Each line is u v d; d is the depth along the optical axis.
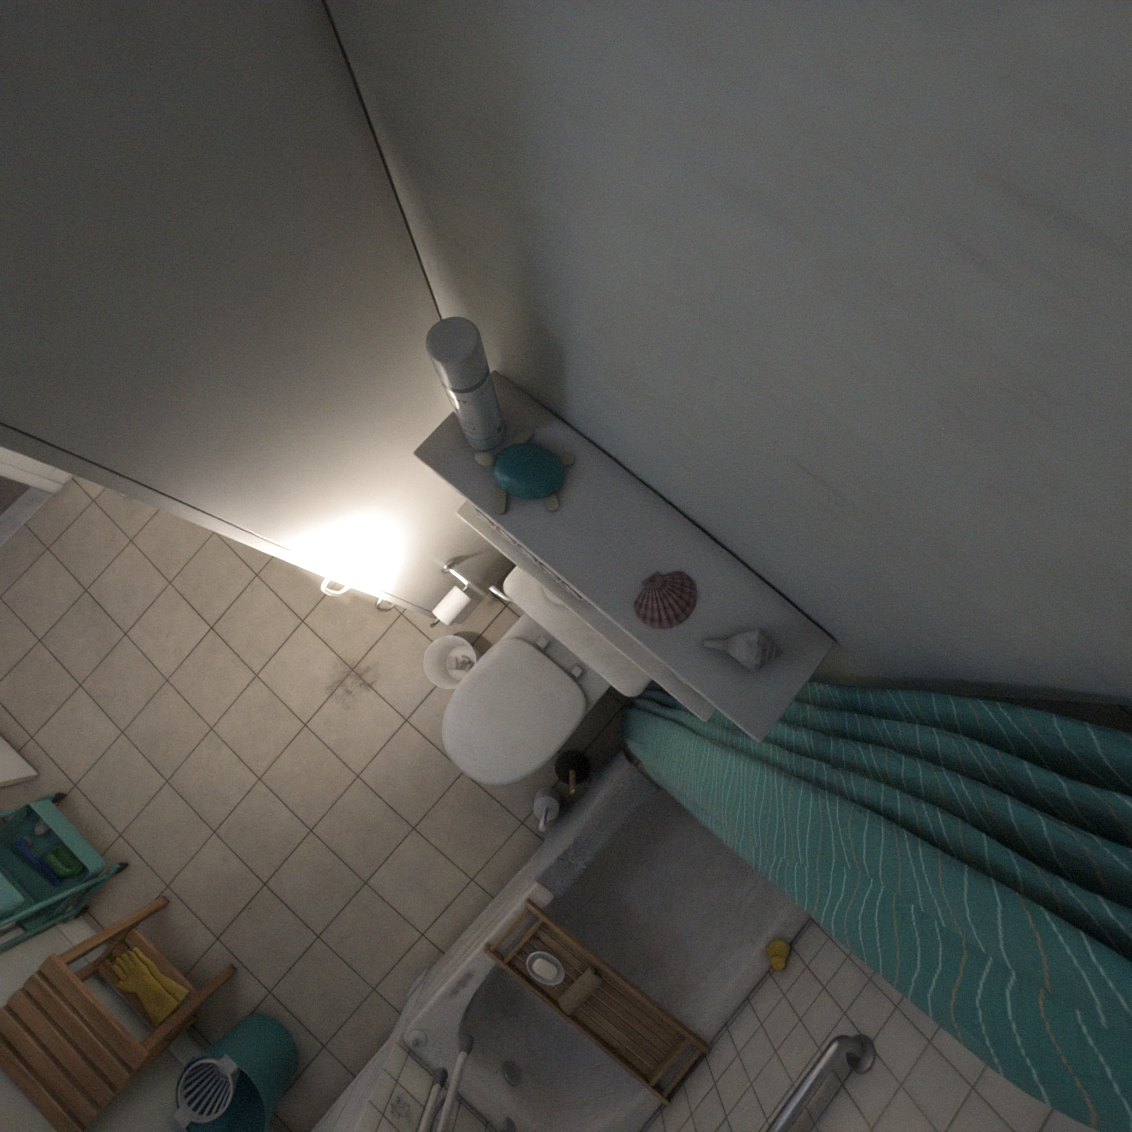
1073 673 0.377
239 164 0.369
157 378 0.432
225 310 0.442
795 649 0.663
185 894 1.935
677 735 1.180
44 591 2.139
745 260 0.297
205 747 2.031
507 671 1.639
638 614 0.669
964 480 0.312
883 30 0.174
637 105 0.258
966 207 0.197
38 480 2.111
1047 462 0.260
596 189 0.328
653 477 0.671
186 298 0.406
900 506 0.378
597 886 1.883
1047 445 0.253
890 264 0.238
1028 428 0.253
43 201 0.302
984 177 0.186
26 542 2.177
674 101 0.243
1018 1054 0.284
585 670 1.686
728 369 0.394
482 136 0.354
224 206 0.381
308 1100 1.814
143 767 2.017
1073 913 0.264
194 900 1.932
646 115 0.259
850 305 0.272
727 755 0.848
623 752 1.861
